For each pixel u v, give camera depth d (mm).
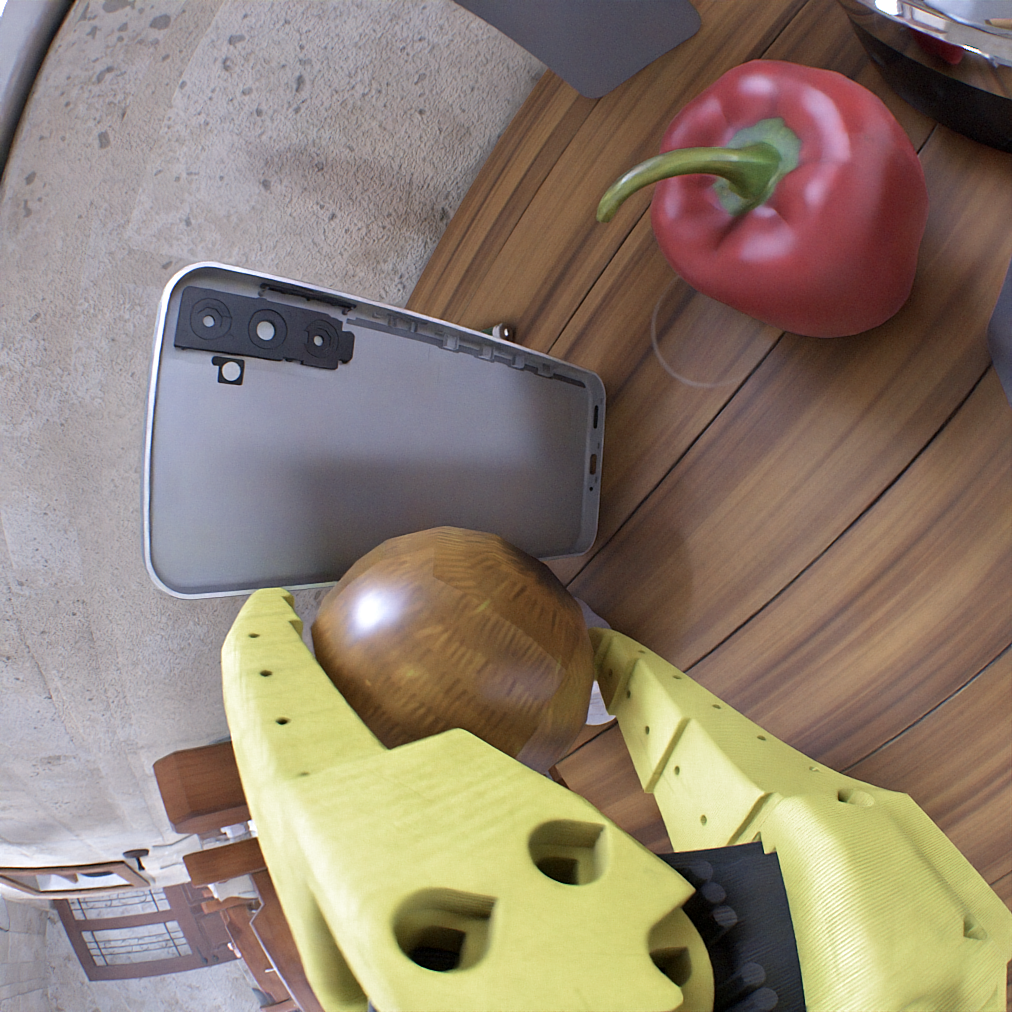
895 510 128
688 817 61
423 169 265
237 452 105
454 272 278
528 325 236
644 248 189
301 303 112
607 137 199
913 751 118
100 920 1536
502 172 250
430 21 186
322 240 266
